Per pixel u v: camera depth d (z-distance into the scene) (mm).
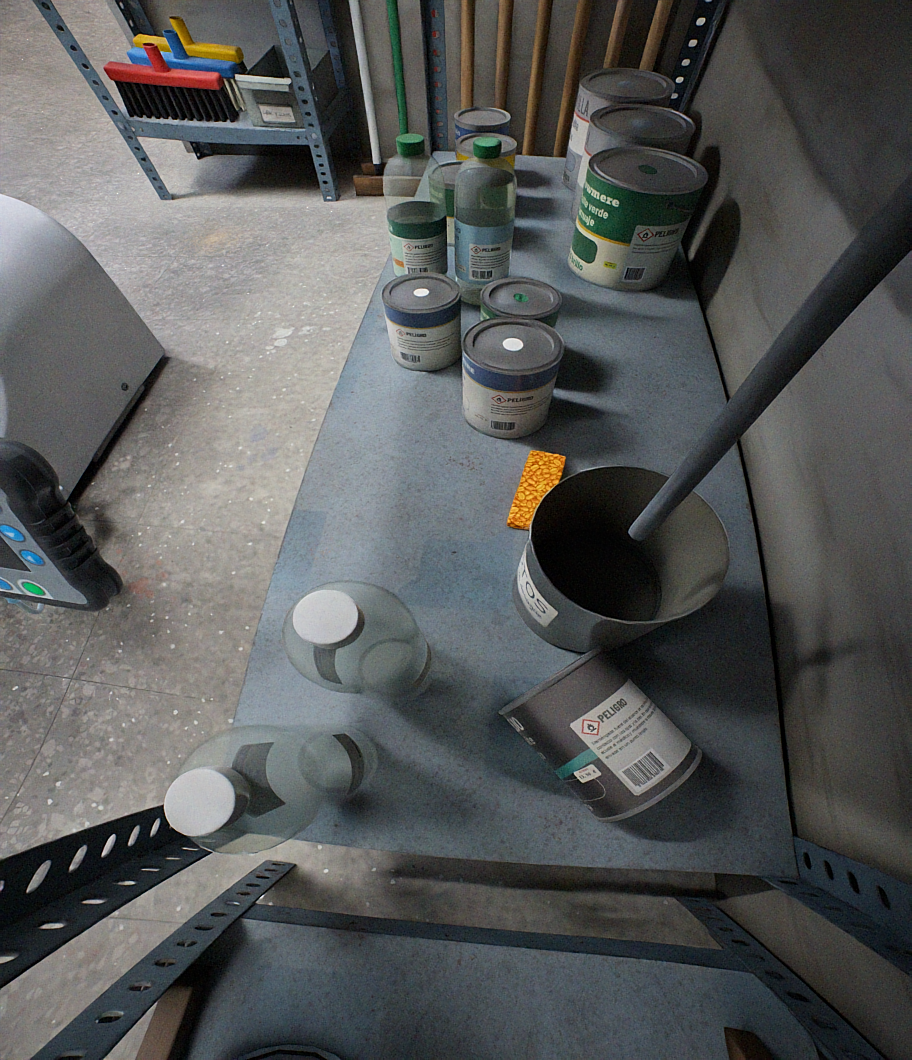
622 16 964
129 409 872
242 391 919
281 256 1154
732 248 691
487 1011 373
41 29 1900
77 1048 268
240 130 1129
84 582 382
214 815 198
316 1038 365
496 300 590
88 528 769
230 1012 372
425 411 642
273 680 473
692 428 638
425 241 643
